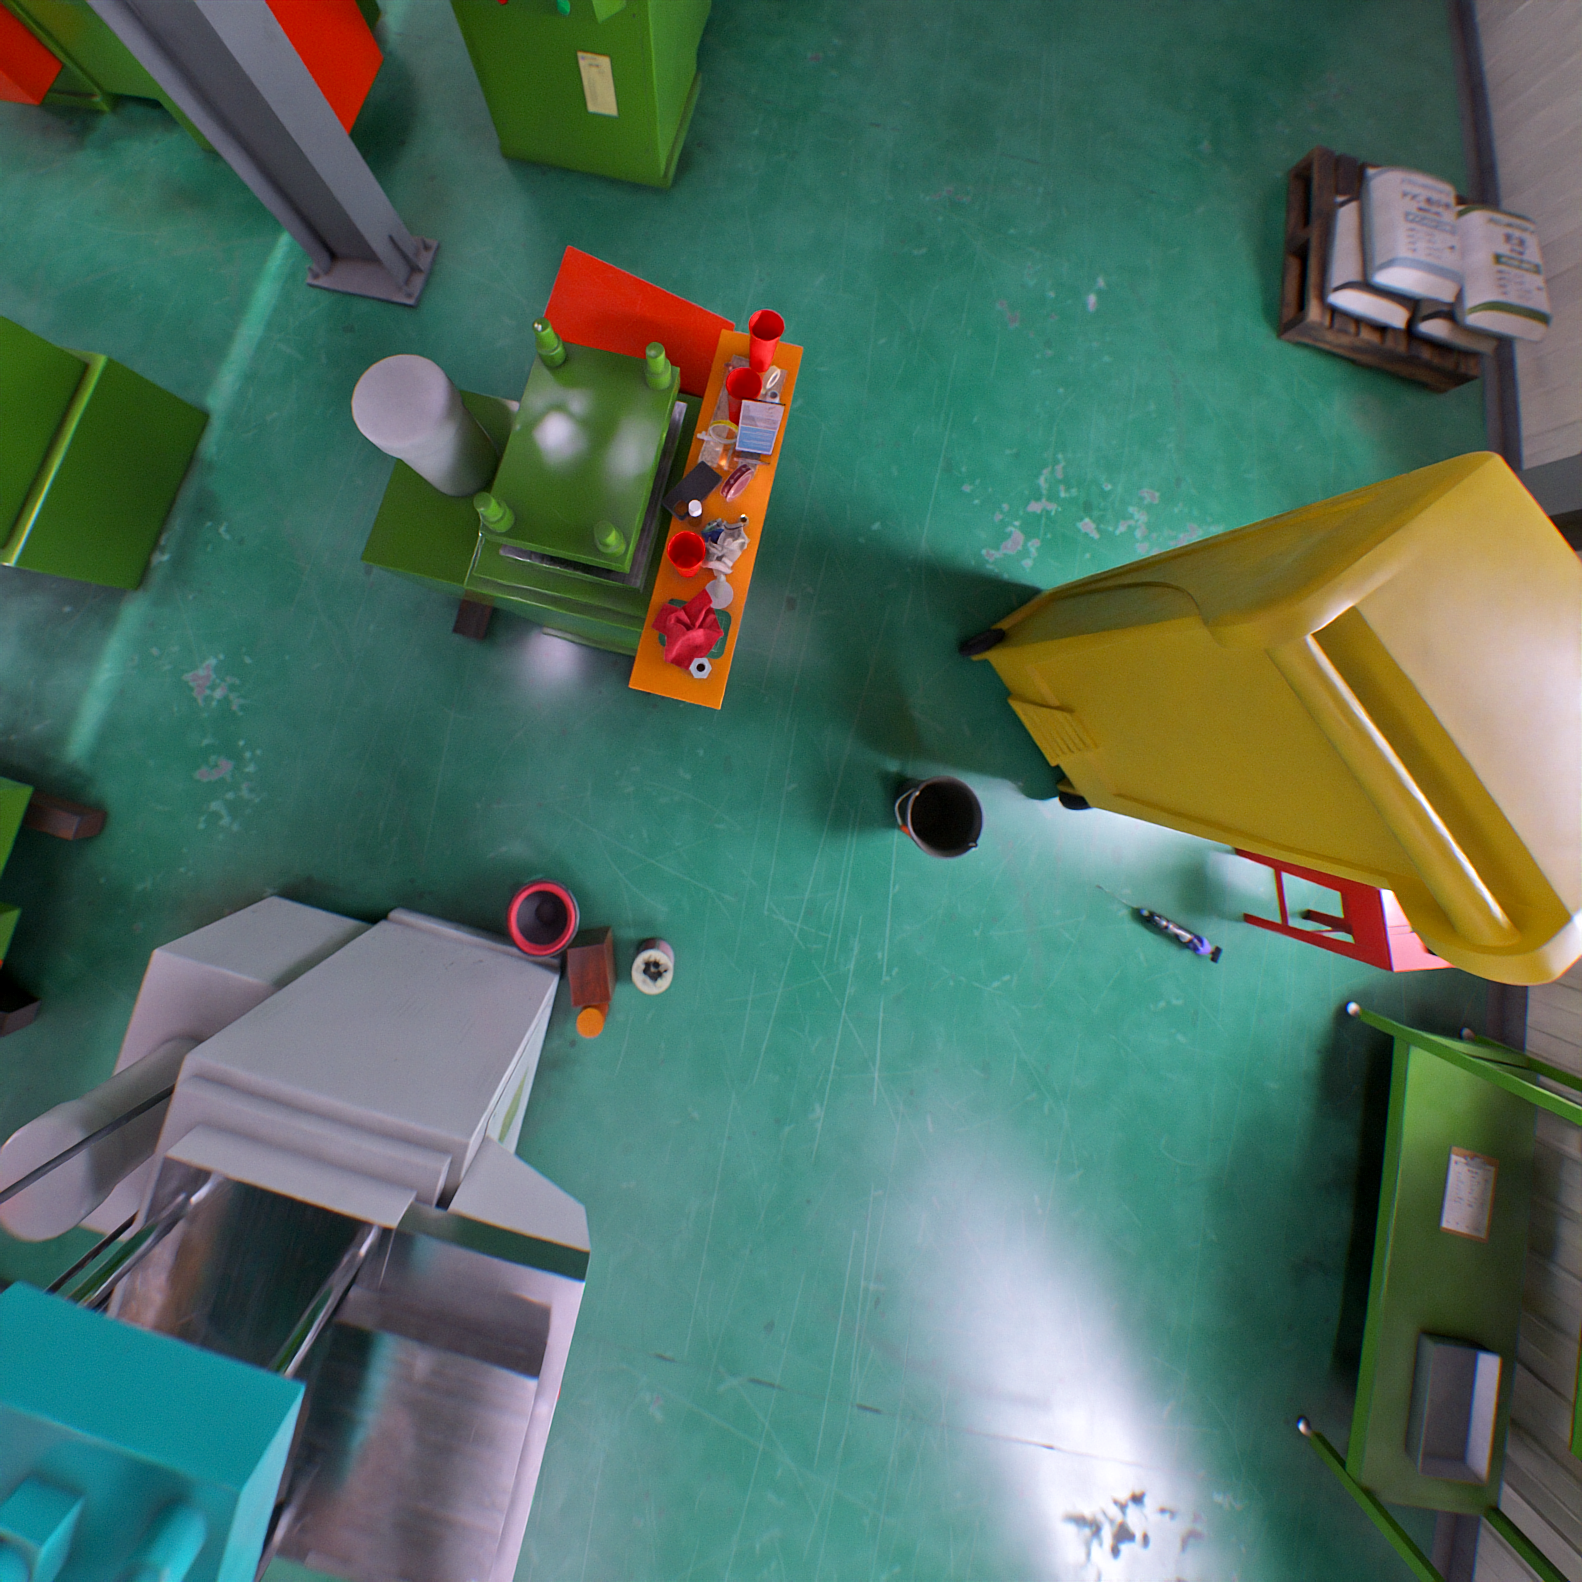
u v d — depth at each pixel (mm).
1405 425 2265
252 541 2156
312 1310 858
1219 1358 1716
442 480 1445
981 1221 1788
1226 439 2246
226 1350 939
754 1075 1861
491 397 1605
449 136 2470
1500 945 759
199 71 1593
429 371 1244
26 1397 640
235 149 1811
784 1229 1785
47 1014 1876
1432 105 2563
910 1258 1770
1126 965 1919
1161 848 1983
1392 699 819
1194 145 2492
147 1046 1414
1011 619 2029
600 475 1090
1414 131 2532
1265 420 2262
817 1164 1817
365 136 2471
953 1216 1791
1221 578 1109
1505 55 2452
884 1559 1625
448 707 2056
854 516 2181
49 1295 746
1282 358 2311
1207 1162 1815
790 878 1964
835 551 2158
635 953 1922
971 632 2109
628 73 1955
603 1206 1794
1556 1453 1482
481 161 2447
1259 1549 1619
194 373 2274
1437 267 1939
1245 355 2311
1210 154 2485
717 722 2051
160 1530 587
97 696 2056
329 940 1714
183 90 1610
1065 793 1960
